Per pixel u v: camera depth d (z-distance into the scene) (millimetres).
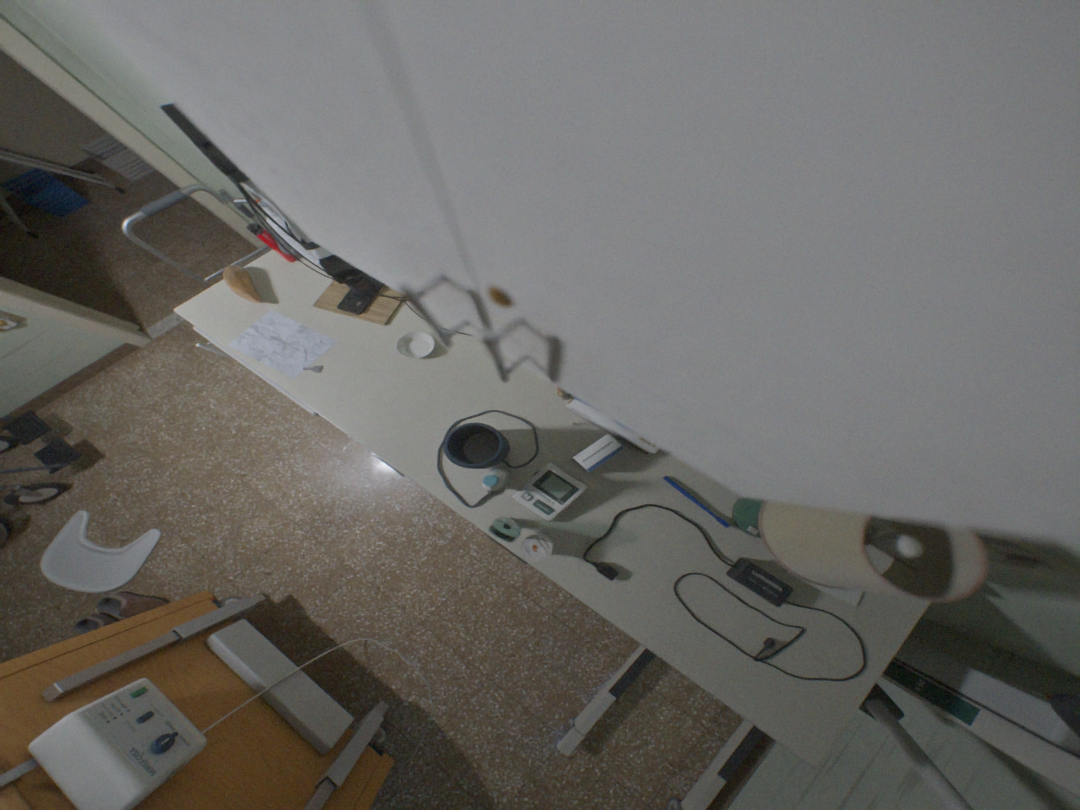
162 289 2019
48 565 1549
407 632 1464
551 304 232
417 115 145
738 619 701
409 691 1399
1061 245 70
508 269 222
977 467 139
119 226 2170
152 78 288
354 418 841
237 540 1584
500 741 1346
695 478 790
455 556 1555
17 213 2210
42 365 1664
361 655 1439
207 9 163
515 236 183
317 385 869
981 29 54
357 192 252
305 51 149
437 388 864
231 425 1756
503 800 1291
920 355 110
